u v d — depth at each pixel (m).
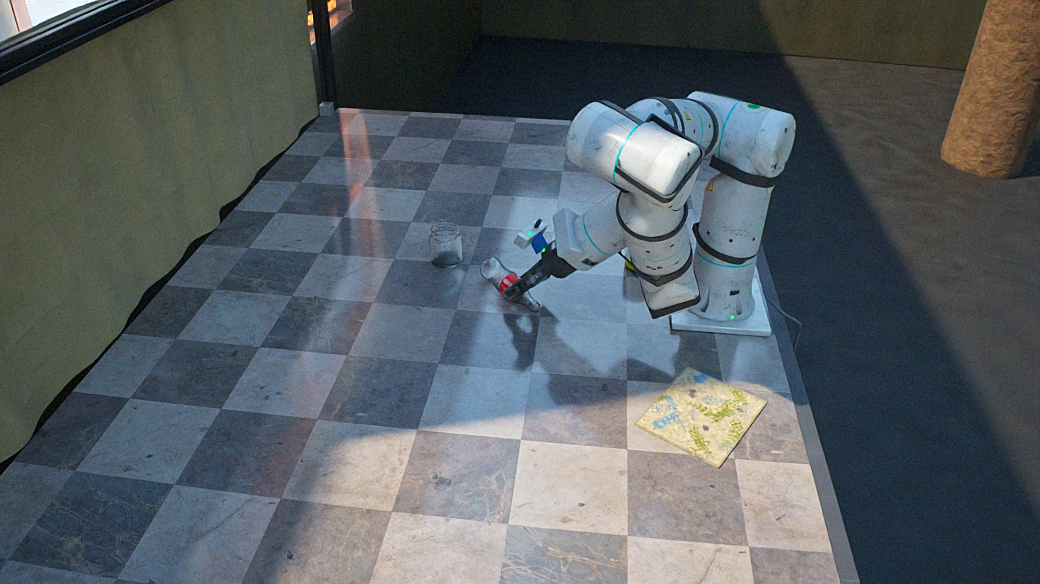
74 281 1.313
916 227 3.773
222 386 1.337
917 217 3.865
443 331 1.491
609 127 1.053
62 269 1.279
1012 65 3.995
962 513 2.233
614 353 1.444
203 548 1.047
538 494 1.151
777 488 1.167
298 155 2.182
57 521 1.072
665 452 1.230
